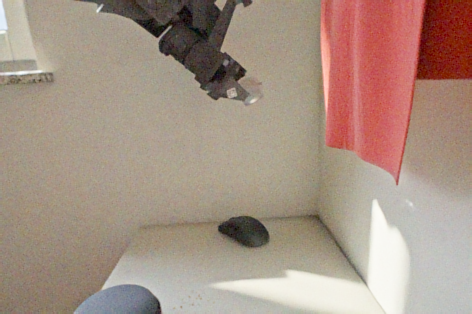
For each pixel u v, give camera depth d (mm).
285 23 608
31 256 730
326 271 500
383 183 395
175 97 641
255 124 660
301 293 452
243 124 659
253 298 448
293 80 637
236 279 494
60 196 692
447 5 180
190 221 716
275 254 559
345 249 549
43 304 767
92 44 610
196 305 441
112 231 718
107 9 464
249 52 621
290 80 637
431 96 291
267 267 521
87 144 663
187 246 606
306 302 433
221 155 676
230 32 610
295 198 707
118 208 703
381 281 417
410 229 340
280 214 717
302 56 625
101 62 619
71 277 748
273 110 653
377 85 240
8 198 691
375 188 418
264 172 689
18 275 743
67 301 766
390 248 387
